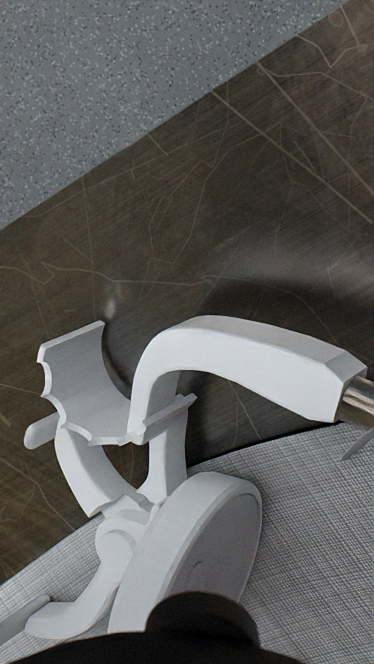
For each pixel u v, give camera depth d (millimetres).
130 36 1223
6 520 295
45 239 276
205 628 109
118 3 1221
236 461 267
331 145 248
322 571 266
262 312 260
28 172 1295
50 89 1267
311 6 1152
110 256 271
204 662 101
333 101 246
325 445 259
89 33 1239
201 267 263
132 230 268
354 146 246
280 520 267
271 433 265
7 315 283
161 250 266
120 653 104
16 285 281
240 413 267
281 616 272
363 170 247
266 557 270
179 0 1198
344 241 251
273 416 264
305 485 263
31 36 1262
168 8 1203
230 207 258
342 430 257
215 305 264
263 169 254
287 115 250
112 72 1238
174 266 266
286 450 262
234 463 267
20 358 284
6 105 1289
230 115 254
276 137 252
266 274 258
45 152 1283
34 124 1281
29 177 1296
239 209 258
